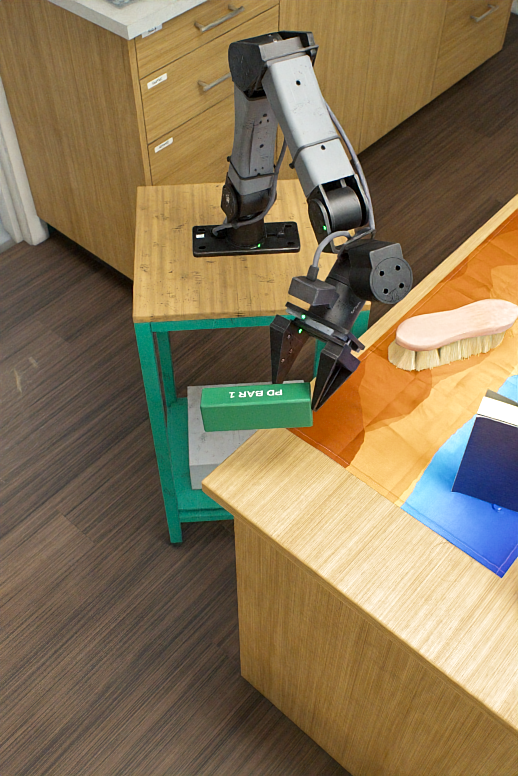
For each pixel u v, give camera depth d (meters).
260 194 1.338
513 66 3.329
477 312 1.303
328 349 1.045
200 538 1.962
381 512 1.146
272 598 1.335
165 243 1.459
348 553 1.106
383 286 1.000
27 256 2.605
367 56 2.500
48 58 1.996
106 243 2.364
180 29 1.846
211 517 1.856
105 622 1.828
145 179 2.021
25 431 2.166
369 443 1.220
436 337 1.269
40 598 1.865
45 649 1.790
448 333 1.274
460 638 1.030
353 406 1.265
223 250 1.431
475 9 2.876
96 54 1.851
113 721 1.692
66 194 2.353
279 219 1.500
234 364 2.313
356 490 1.169
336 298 1.059
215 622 1.828
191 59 1.923
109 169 2.108
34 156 2.350
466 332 1.277
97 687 1.737
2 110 2.273
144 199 1.539
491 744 1.090
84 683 1.742
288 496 1.163
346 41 2.372
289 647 1.423
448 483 1.174
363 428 1.238
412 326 1.284
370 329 1.370
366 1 2.344
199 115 2.049
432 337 1.269
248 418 1.107
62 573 1.905
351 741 1.498
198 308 1.355
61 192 2.367
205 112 2.061
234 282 1.394
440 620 1.045
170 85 1.915
